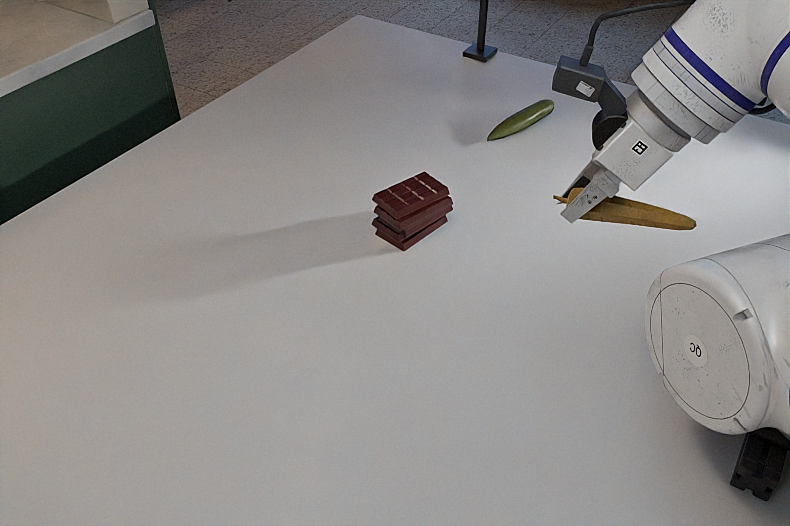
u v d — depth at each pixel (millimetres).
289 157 1346
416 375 953
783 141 1384
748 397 607
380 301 1058
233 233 1177
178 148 1369
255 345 993
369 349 987
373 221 1168
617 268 1112
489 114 1465
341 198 1249
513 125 1382
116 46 1417
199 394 930
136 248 1148
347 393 930
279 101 1505
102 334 1009
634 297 1064
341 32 1761
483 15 1600
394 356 978
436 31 3579
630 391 933
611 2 3842
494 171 1311
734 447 871
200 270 1109
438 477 839
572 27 3608
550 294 1069
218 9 3776
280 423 896
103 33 1370
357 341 998
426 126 1430
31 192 1364
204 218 1207
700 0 611
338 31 1765
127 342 998
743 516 804
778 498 821
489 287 1080
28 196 1362
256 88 1547
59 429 890
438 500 817
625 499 819
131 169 1315
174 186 1276
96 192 1262
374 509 809
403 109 1481
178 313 1039
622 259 1128
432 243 1158
